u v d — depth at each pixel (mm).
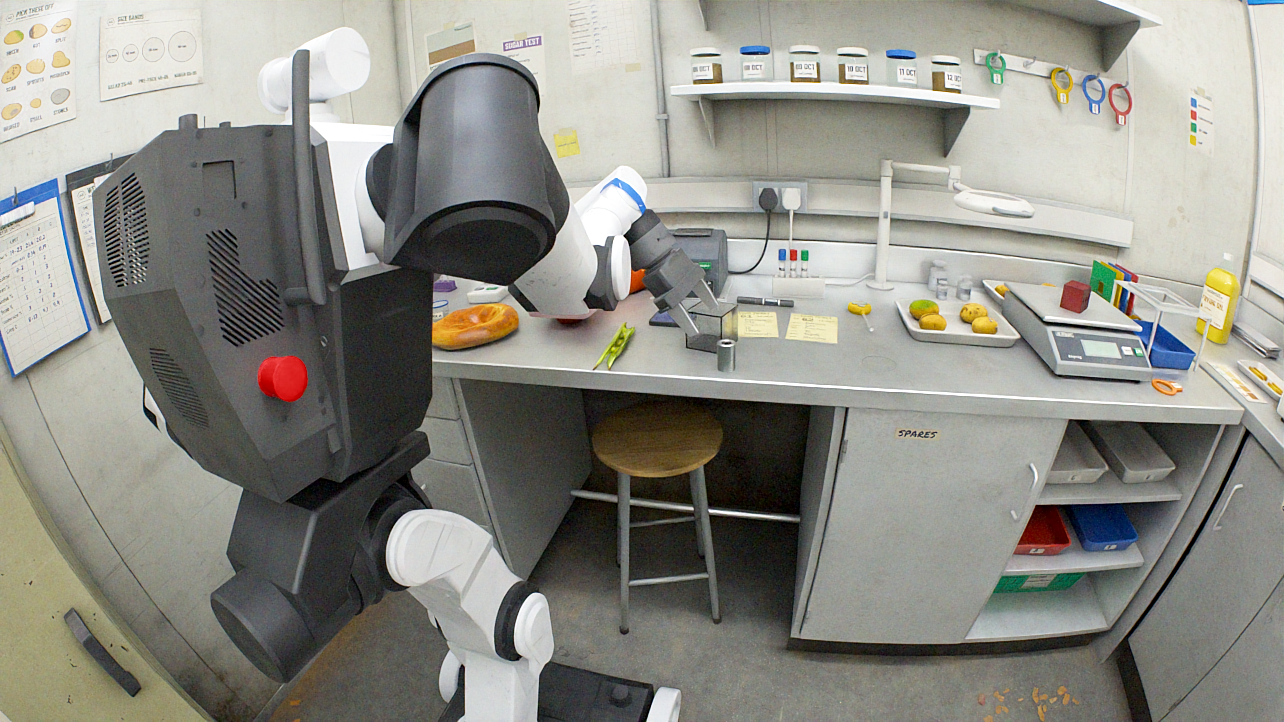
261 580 359
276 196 294
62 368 574
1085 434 915
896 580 976
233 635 348
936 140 1128
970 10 926
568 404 1691
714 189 1347
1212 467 616
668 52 1238
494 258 325
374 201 329
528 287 482
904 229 1264
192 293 238
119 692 315
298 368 307
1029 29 882
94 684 281
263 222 287
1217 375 639
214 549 951
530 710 820
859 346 937
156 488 805
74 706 237
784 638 1295
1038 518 1047
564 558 1673
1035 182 1070
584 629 1394
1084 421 989
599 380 934
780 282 1208
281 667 329
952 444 807
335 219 315
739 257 1416
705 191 1356
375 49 1340
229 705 884
